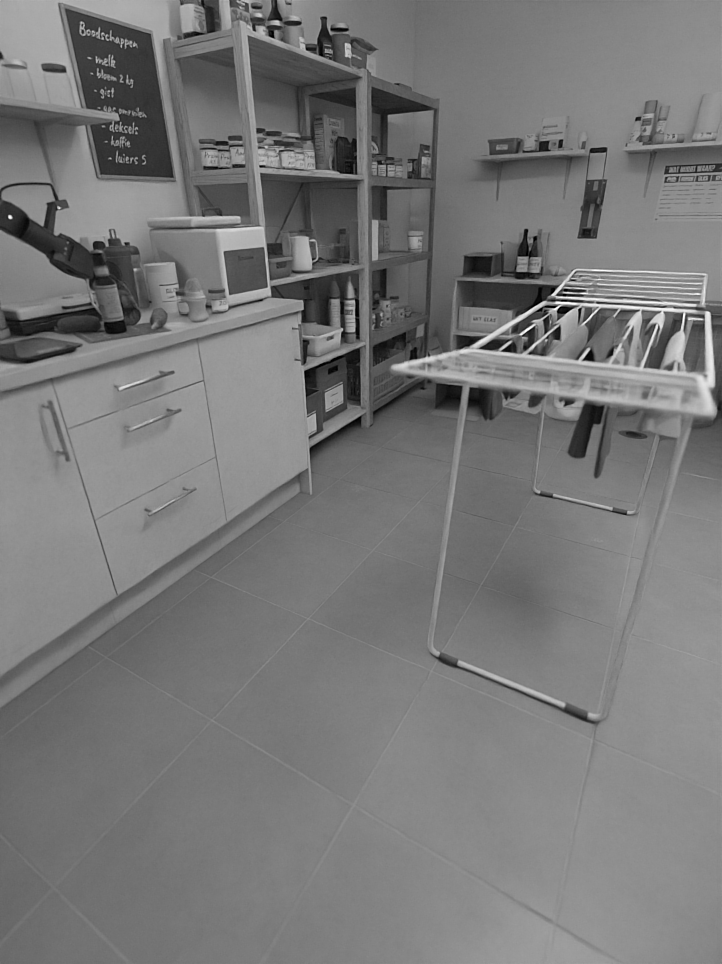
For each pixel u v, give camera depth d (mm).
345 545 2135
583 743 1334
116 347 1427
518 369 1018
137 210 2027
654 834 1139
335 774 1273
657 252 3257
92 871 1094
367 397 3165
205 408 1792
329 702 1458
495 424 3284
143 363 1537
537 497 2457
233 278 1900
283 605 1819
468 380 858
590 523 2250
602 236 3371
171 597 1867
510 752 1316
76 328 1559
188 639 1682
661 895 1039
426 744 1339
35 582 1400
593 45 3009
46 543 1402
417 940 982
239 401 1932
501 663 1572
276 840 1142
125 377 1496
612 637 1658
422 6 3355
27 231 1409
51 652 1556
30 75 1619
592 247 3424
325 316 3281
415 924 1004
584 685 1495
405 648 1632
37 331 1577
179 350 1641
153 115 1983
